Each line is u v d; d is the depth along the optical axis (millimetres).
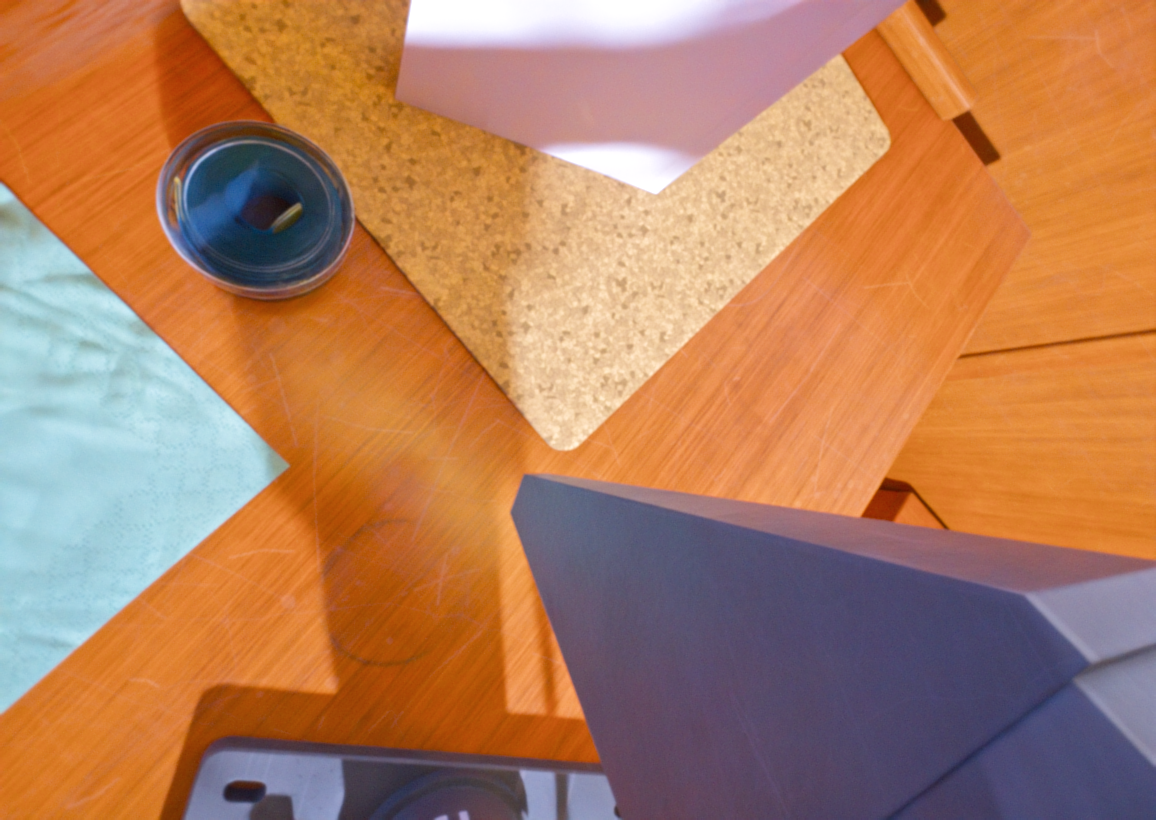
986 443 731
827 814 55
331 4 258
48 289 218
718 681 69
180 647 226
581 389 288
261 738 233
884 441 364
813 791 57
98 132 227
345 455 252
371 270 261
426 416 265
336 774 233
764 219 337
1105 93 401
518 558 276
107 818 215
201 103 241
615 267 300
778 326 341
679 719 74
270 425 242
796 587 59
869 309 367
